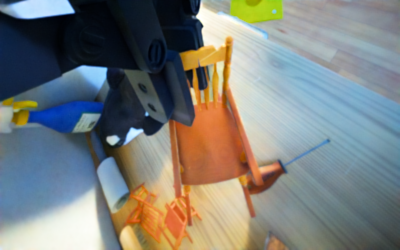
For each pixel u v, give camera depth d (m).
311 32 0.965
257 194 0.259
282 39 1.045
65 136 0.533
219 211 0.285
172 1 0.076
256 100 0.292
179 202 0.329
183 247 0.305
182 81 0.065
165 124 0.393
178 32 0.077
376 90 0.766
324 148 0.228
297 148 0.245
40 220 0.340
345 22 0.887
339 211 0.207
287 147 0.252
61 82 0.490
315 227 0.216
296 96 0.260
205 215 0.296
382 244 0.184
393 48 0.766
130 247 0.323
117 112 0.386
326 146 0.227
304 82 0.258
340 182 0.212
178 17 0.074
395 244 0.179
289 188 0.239
